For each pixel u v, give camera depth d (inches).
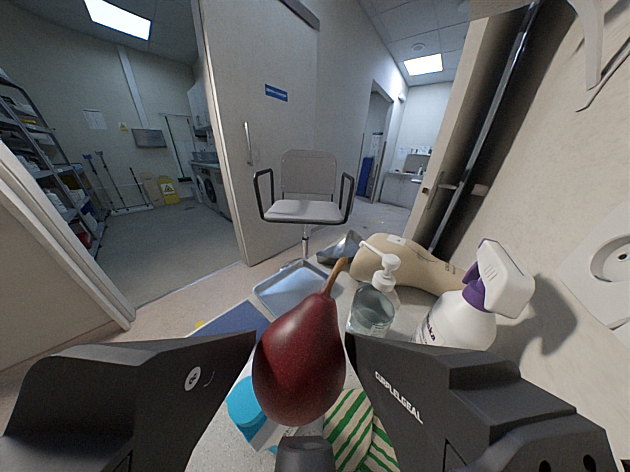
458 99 15.50
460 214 32.23
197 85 84.75
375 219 118.84
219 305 45.66
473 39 13.05
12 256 21.53
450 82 109.03
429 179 20.08
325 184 44.15
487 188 19.34
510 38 22.20
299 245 79.22
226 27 30.67
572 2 6.28
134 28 68.24
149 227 87.82
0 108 39.56
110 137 90.89
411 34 70.37
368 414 7.39
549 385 4.05
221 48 31.65
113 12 58.86
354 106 79.62
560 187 6.95
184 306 44.27
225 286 52.45
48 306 26.04
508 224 11.08
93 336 32.75
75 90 73.80
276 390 2.89
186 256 65.68
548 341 4.72
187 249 70.38
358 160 103.41
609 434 2.76
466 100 16.11
